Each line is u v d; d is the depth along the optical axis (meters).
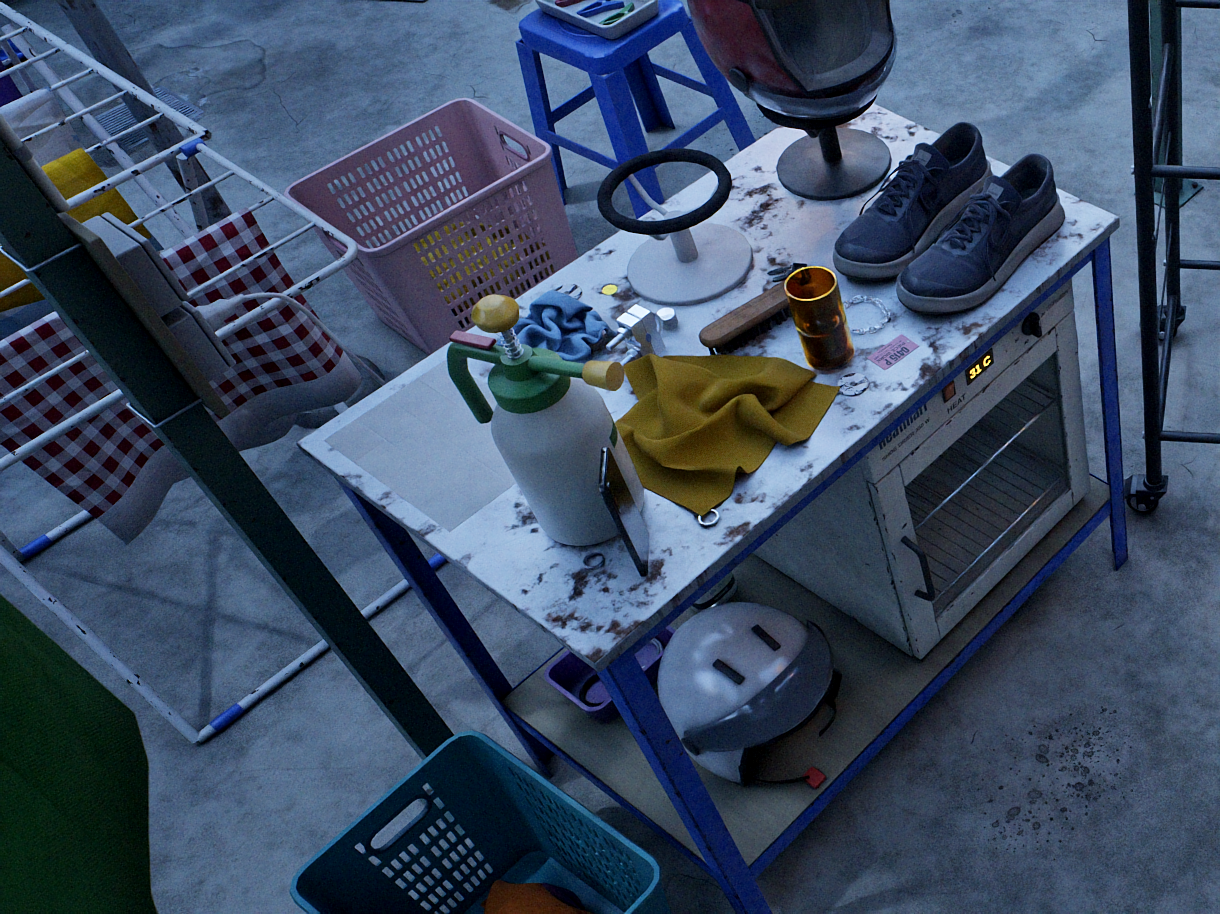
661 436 1.746
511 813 2.180
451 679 2.465
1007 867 2.241
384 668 2.031
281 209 3.308
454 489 1.697
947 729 2.404
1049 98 3.615
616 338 1.790
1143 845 2.267
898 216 1.942
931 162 1.961
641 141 3.080
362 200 2.941
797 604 2.327
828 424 1.770
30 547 2.626
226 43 3.762
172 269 1.826
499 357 1.480
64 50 2.122
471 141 3.075
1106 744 2.387
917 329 1.883
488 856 2.183
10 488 2.745
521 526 1.660
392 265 2.739
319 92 3.617
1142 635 2.532
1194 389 2.936
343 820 2.289
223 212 2.553
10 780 0.303
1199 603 2.579
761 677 1.990
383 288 2.818
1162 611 2.567
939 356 1.850
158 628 2.532
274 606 2.565
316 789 2.325
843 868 2.239
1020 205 1.925
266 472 2.775
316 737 2.388
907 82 3.659
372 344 3.013
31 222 1.417
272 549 1.800
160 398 1.599
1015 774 2.349
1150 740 2.392
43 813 0.311
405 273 2.769
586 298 1.920
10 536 2.668
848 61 2.003
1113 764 2.362
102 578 2.604
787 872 2.234
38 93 2.049
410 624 2.541
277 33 3.795
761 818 2.075
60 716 0.333
